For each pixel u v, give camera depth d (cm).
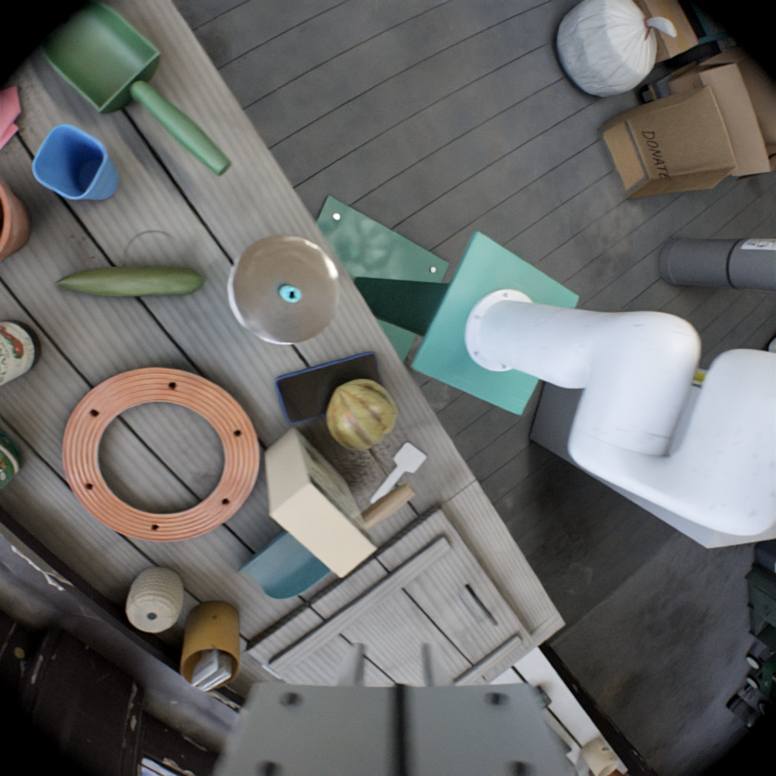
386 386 64.9
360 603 70.8
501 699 14.6
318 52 121.5
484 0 130.6
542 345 49.7
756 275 142.5
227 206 51.8
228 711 65.5
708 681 329.4
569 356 45.9
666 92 145.3
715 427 32.6
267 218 53.6
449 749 12.5
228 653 64.3
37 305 47.9
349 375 61.7
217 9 109.5
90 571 58.4
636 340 38.2
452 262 153.2
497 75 139.4
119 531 56.2
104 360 52.1
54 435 52.4
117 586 60.3
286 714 14.1
